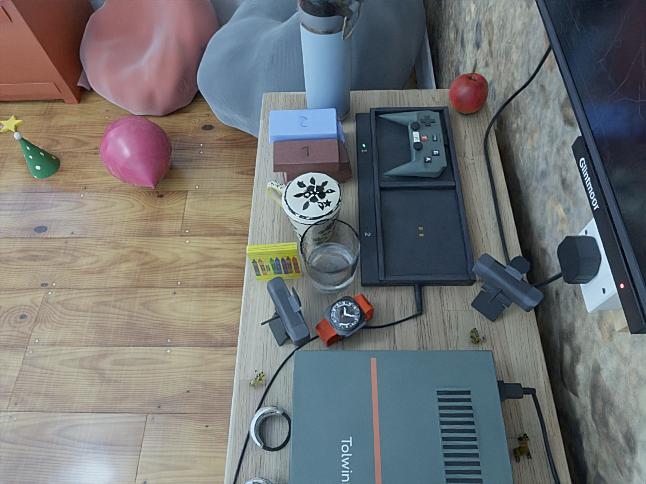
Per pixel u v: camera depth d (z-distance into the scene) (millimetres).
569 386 656
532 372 637
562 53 376
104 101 1710
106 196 1499
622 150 298
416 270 705
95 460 1118
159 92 1560
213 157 1561
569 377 658
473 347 657
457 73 1271
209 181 1513
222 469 1099
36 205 1493
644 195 277
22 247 1418
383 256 706
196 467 1103
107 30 1622
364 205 765
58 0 1571
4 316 1309
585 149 341
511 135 882
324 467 526
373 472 522
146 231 1429
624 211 296
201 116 1654
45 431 1155
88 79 1652
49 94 1660
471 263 694
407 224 745
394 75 1331
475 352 584
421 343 662
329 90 787
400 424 546
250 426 595
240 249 1386
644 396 500
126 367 1226
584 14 342
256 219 774
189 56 1559
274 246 638
